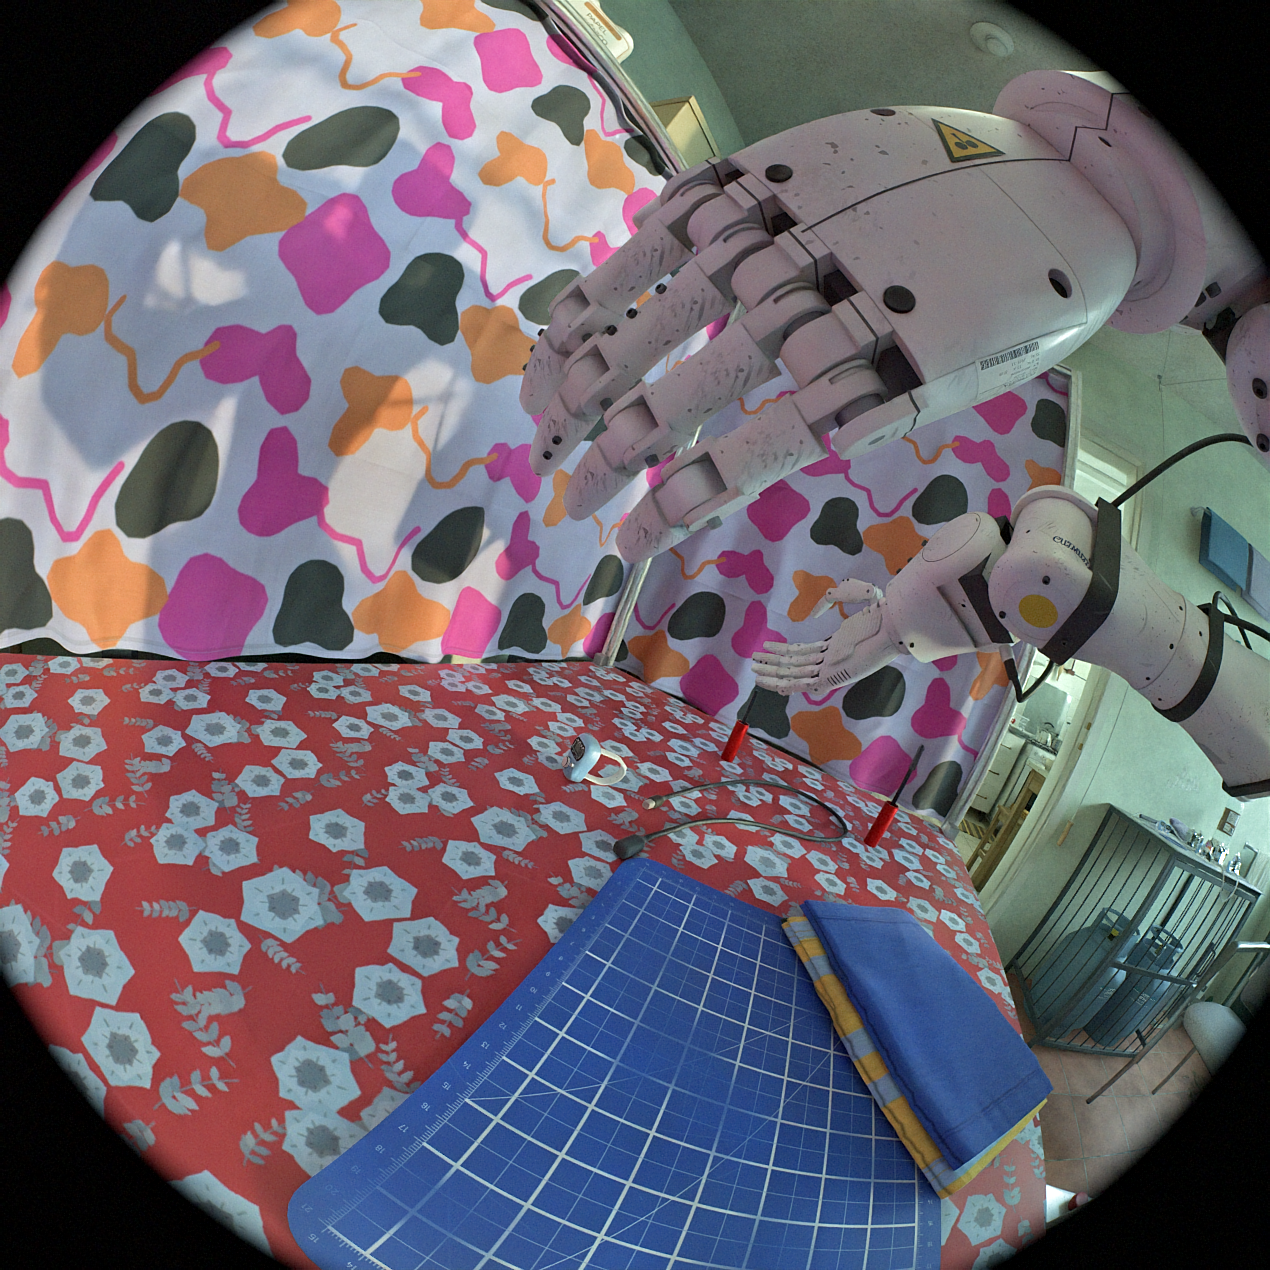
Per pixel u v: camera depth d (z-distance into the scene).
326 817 0.190
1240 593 0.578
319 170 0.146
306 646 0.347
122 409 0.126
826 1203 0.052
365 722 0.299
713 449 0.082
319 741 0.247
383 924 0.147
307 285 0.202
